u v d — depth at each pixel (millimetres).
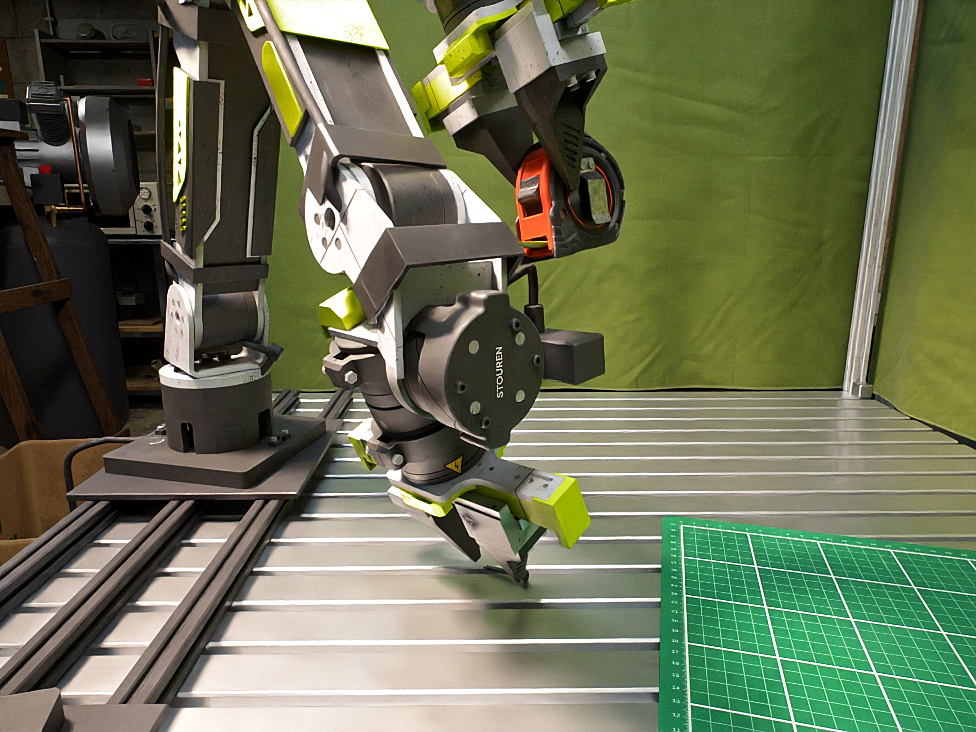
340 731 328
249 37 372
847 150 854
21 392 1503
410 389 316
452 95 422
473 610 425
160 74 484
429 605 435
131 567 438
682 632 398
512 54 348
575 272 889
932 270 769
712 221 878
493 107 398
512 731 328
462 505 384
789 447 706
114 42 2954
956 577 457
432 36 820
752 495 600
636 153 847
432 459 372
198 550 498
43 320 1974
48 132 1944
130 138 2057
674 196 865
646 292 888
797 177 856
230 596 429
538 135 368
